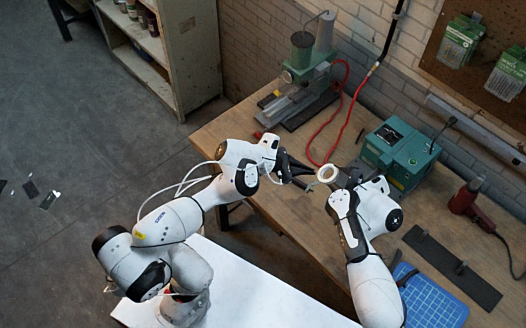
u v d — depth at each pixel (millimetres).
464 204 1861
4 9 4006
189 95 3184
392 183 1982
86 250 2765
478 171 1979
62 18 3632
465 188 1821
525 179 1815
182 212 1173
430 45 1751
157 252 1141
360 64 2151
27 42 3777
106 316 2548
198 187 3029
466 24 1527
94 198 2967
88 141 3222
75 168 3093
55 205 2933
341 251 1829
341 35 2134
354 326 1717
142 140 3236
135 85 3531
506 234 1885
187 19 2706
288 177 1440
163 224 1137
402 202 1960
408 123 2136
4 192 2979
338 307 2602
